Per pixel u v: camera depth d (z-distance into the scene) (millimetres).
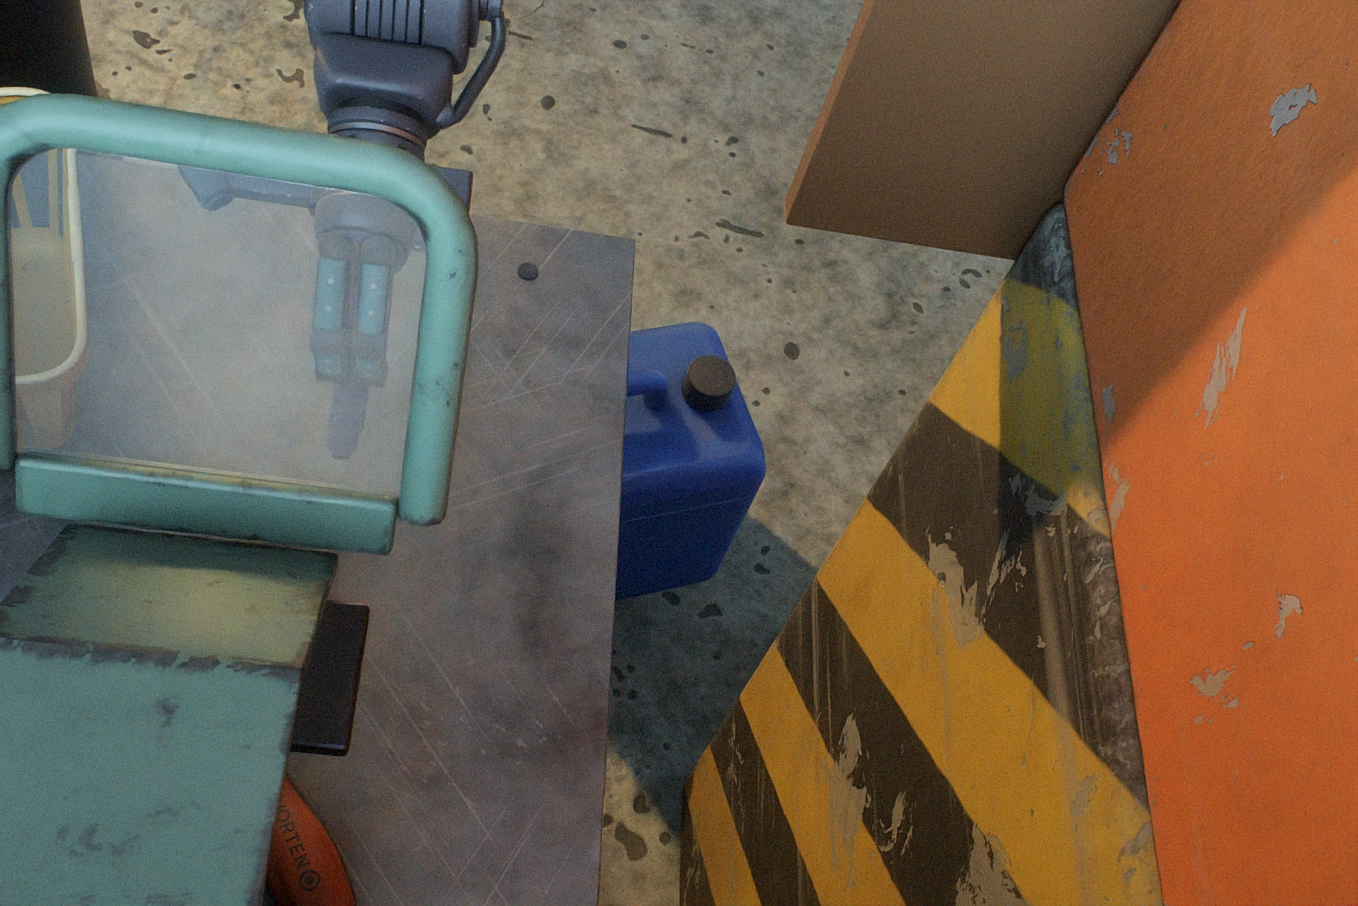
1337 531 461
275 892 506
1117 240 645
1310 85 508
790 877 1039
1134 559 591
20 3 854
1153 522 580
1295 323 499
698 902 1335
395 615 588
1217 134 569
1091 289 665
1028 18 640
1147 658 570
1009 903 668
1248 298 531
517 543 615
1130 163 642
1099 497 642
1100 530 634
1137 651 579
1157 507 578
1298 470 486
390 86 546
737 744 1260
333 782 549
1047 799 642
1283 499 492
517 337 668
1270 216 523
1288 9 529
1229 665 512
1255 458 513
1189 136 591
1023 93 678
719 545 1536
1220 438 537
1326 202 490
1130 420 610
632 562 1502
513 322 672
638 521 1419
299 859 508
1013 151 710
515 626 596
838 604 1007
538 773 567
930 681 808
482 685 580
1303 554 477
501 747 569
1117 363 629
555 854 552
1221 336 546
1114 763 588
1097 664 612
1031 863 650
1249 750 493
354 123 549
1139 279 619
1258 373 518
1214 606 527
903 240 769
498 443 638
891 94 680
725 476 1407
